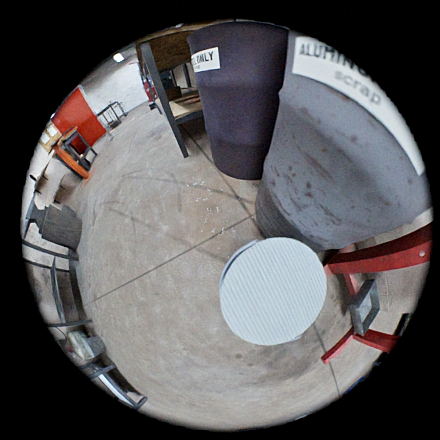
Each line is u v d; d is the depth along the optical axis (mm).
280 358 321
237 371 310
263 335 189
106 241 585
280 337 183
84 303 407
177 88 574
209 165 702
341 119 59
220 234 555
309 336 348
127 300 458
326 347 288
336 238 210
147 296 470
